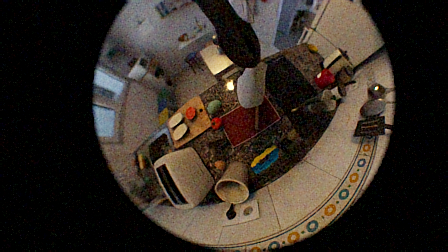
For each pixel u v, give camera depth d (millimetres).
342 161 83
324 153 167
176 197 94
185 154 240
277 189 165
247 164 296
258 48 170
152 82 948
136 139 408
